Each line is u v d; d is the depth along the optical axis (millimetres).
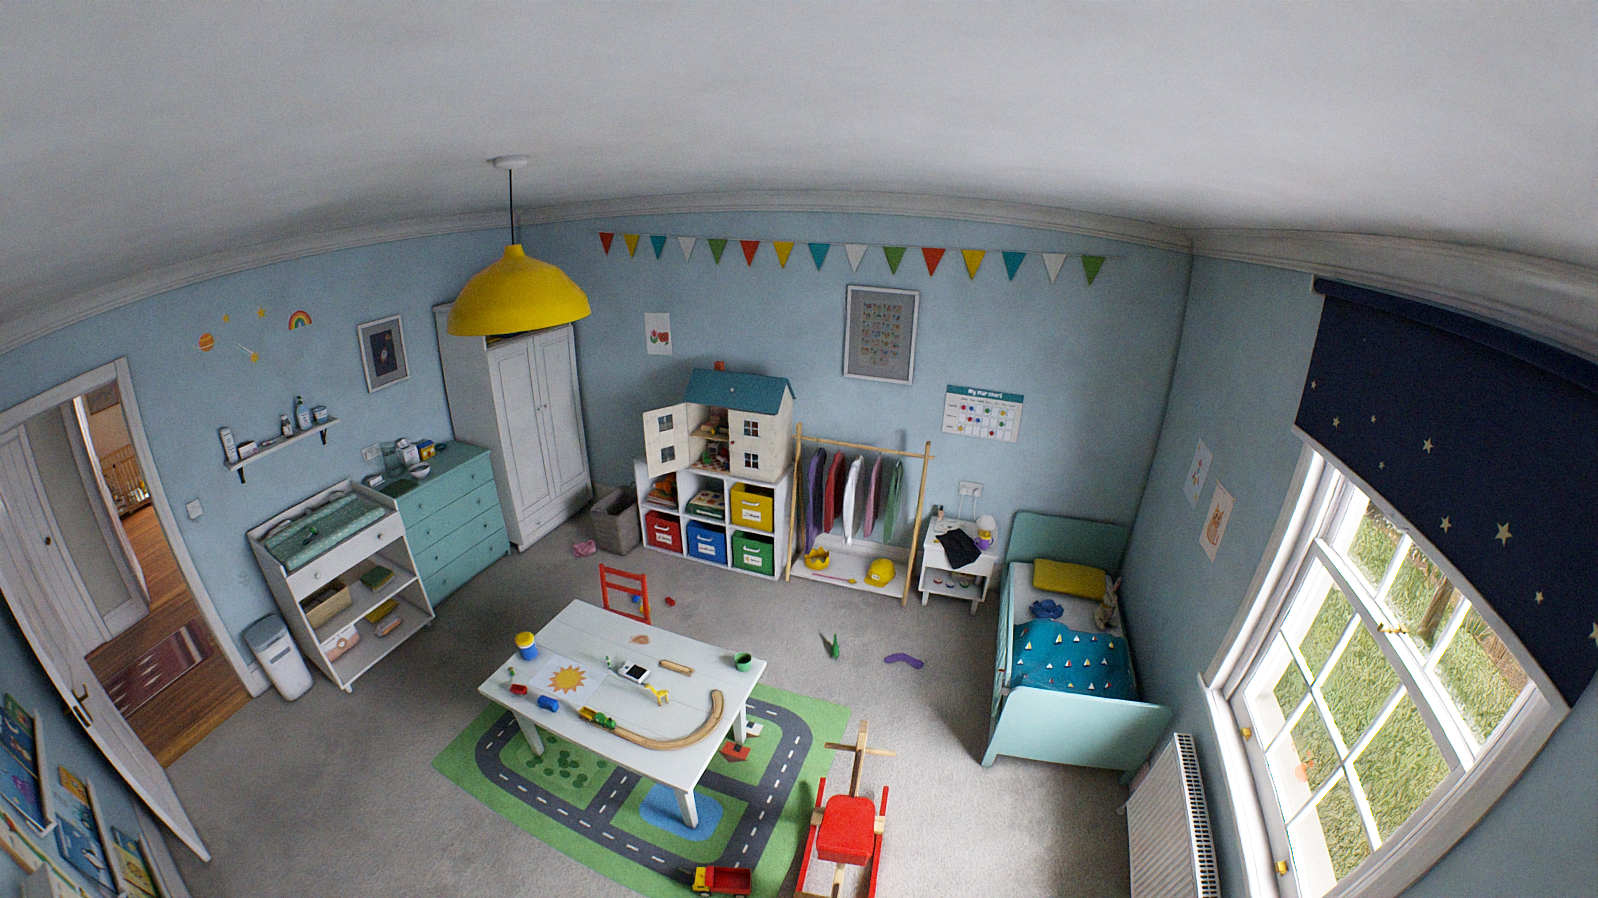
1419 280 724
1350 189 552
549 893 1536
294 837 1342
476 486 3277
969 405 3161
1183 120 546
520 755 2141
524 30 379
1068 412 2978
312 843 1361
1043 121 742
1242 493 1711
